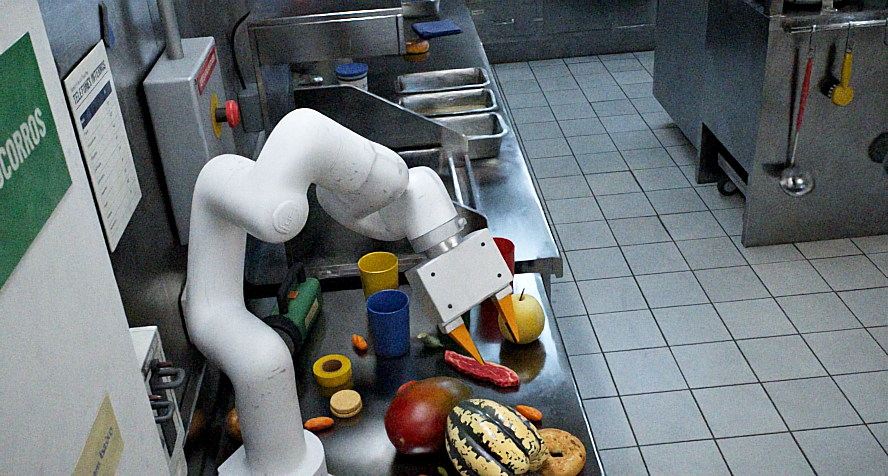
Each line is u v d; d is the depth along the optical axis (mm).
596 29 5418
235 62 1932
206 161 1268
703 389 2721
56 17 937
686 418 2614
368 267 1624
